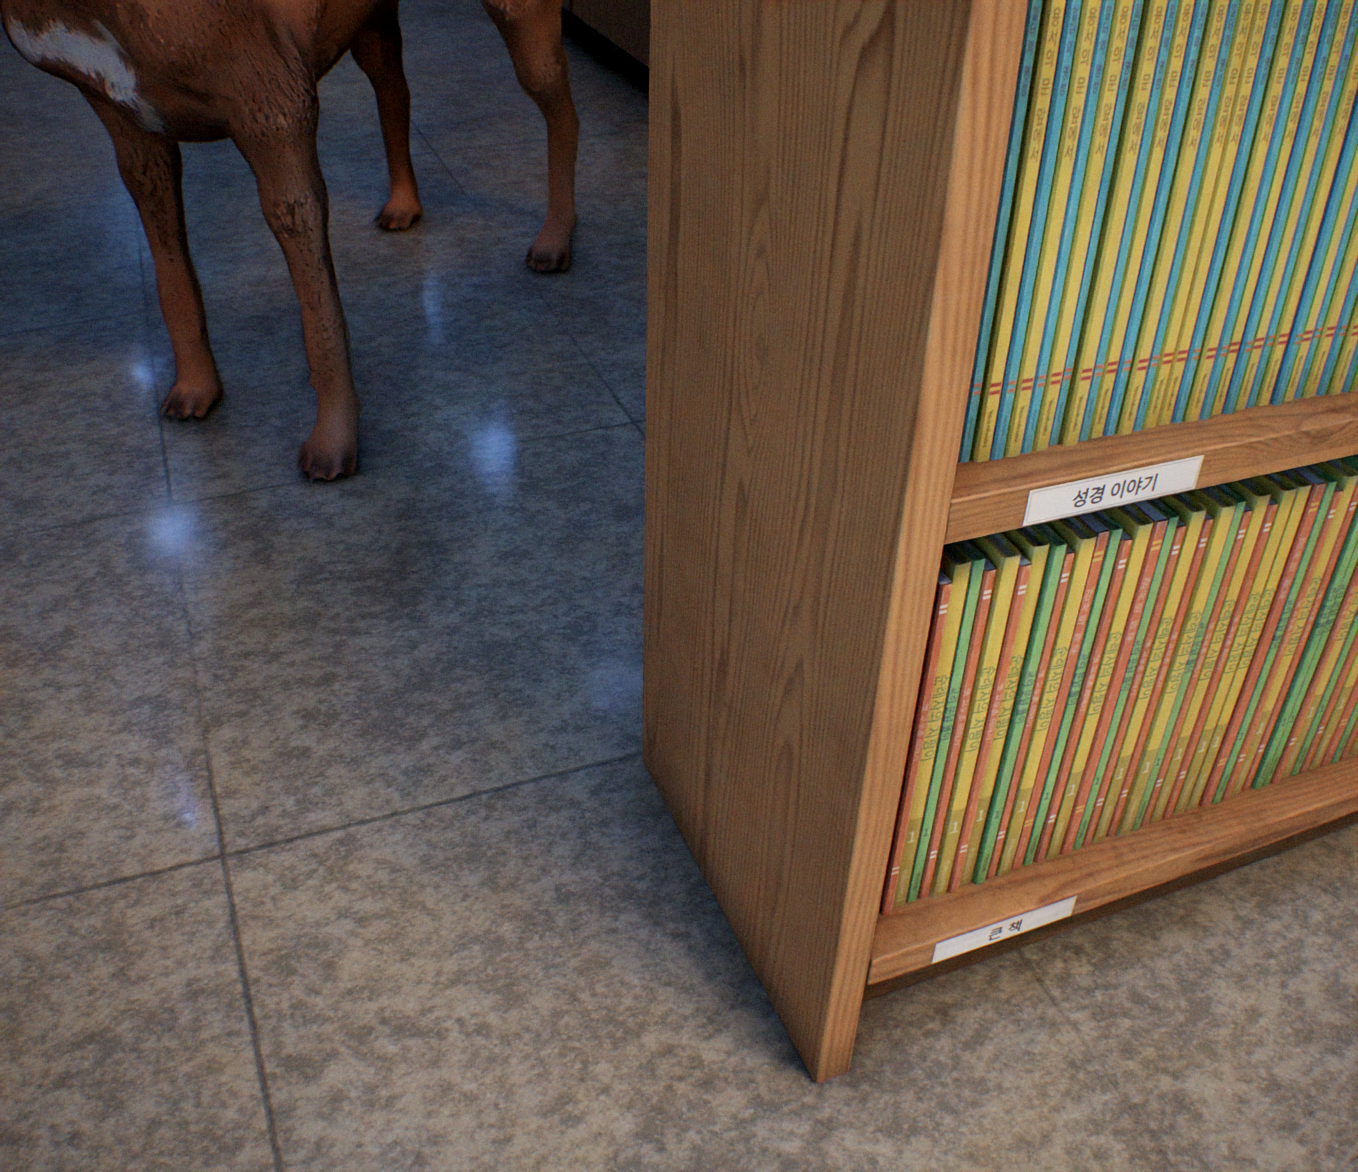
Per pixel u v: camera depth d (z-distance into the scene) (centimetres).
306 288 113.9
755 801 72.5
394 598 108.1
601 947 80.3
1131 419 55.4
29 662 100.3
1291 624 69.2
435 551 113.6
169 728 94.8
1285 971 79.3
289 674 100.1
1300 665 72.2
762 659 67.1
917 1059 74.3
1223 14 45.4
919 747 62.7
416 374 139.8
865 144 46.8
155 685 98.6
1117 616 63.0
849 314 50.7
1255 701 72.2
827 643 59.1
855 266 49.4
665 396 72.8
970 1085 72.9
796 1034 74.0
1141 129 46.9
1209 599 65.1
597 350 145.2
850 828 60.8
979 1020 76.4
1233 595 65.9
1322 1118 70.9
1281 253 53.5
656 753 89.4
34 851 84.8
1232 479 56.9
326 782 91.0
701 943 80.7
